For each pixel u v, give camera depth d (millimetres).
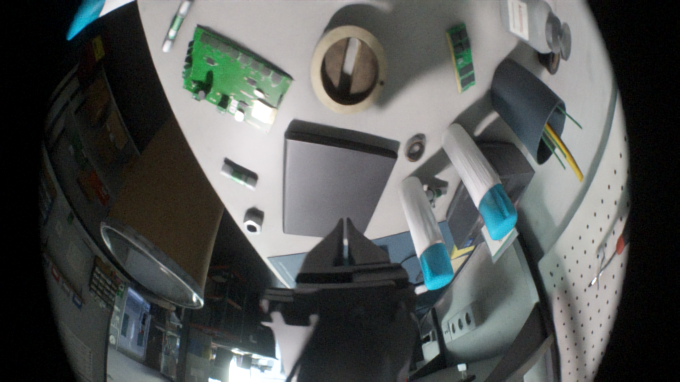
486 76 163
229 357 2075
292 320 84
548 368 99
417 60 162
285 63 159
